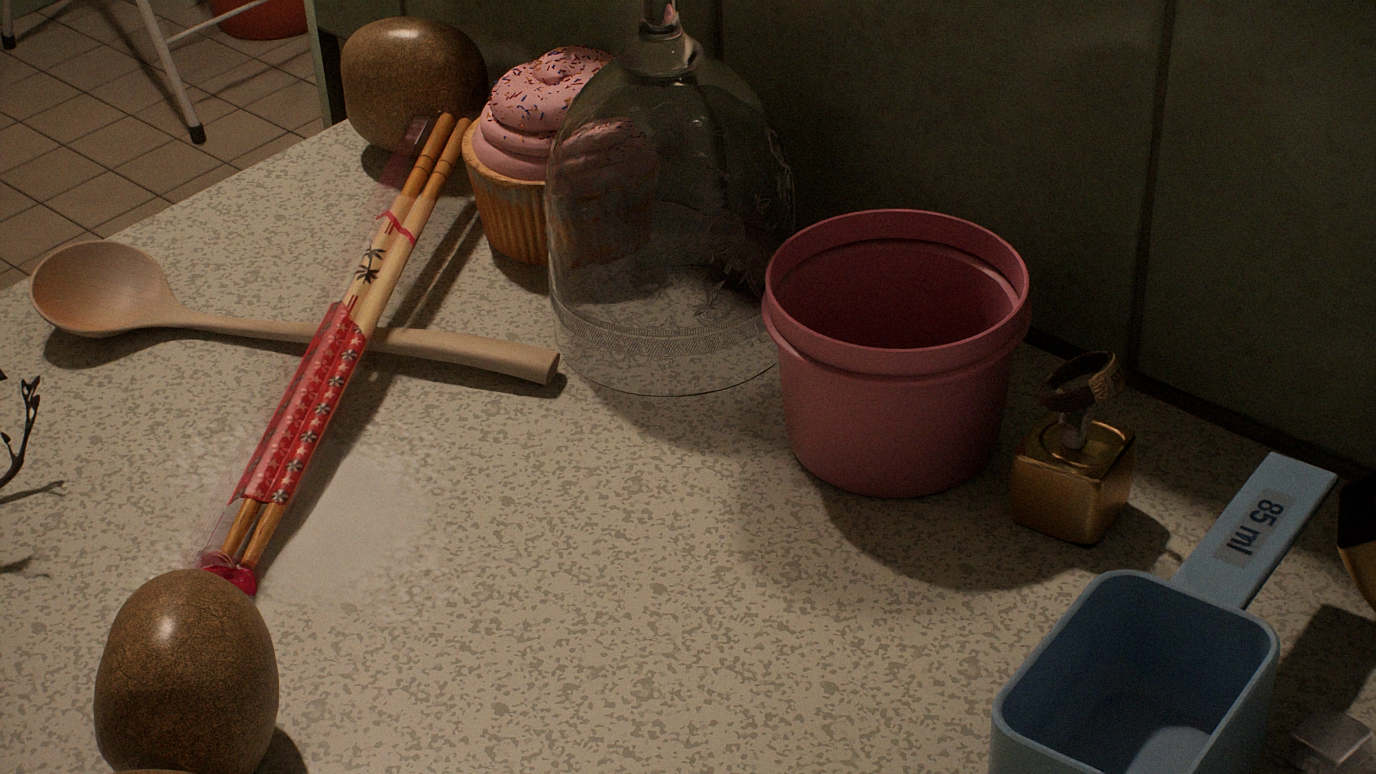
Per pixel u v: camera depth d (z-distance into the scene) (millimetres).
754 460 552
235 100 2690
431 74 665
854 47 590
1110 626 464
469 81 673
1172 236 543
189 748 432
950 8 559
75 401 587
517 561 522
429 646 497
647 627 500
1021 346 590
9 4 2784
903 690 478
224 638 439
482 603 509
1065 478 506
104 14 2924
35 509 547
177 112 2669
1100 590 455
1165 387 580
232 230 661
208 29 2869
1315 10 483
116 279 628
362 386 587
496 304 619
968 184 585
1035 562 513
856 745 465
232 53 2804
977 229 545
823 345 507
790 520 531
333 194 677
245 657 441
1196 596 448
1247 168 517
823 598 506
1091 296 572
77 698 487
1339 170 499
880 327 571
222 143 2595
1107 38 528
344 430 570
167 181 2521
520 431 567
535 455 557
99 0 2964
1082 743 454
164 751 431
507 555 524
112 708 432
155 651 431
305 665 493
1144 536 520
